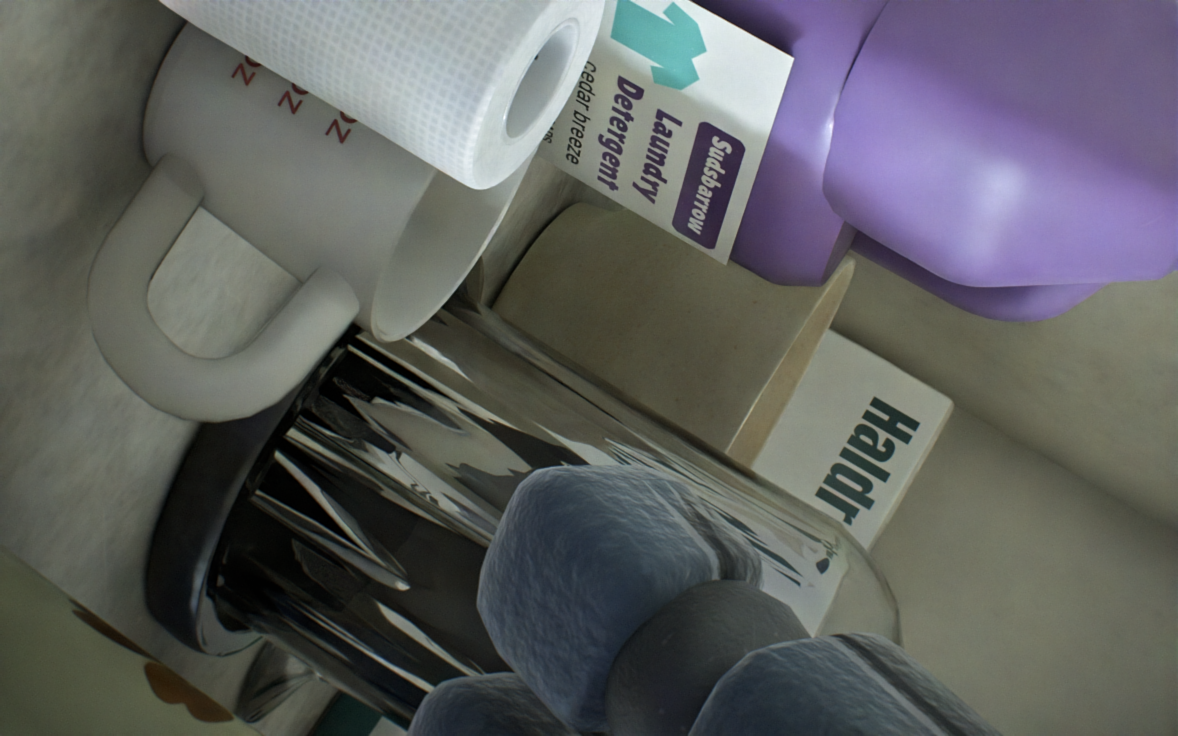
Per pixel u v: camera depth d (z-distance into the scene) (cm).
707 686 10.7
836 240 47.0
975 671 99.6
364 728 74.5
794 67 42.9
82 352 36.9
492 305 65.9
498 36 28.3
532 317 64.0
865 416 82.7
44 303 34.2
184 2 30.6
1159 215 42.0
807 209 46.1
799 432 82.2
